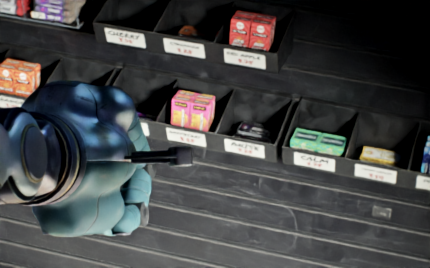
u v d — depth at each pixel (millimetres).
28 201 942
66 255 3233
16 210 3208
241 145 2721
